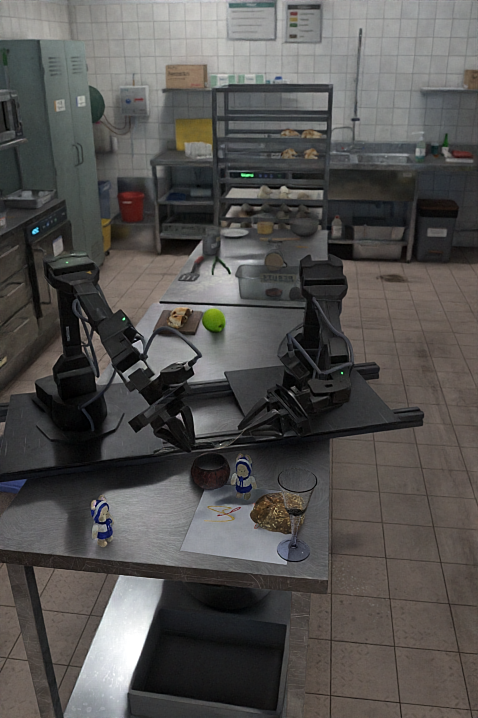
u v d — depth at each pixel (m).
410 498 2.851
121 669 1.834
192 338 2.222
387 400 3.653
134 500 1.421
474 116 5.984
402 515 2.747
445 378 3.893
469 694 1.970
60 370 1.538
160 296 5.226
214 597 1.933
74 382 1.569
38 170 4.787
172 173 6.588
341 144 6.236
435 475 3.005
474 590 2.358
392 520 2.719
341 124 6.172
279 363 2.041
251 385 1.808
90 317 1.273
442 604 2.300
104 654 1.880
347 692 1.983
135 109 6.270
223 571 1.229
